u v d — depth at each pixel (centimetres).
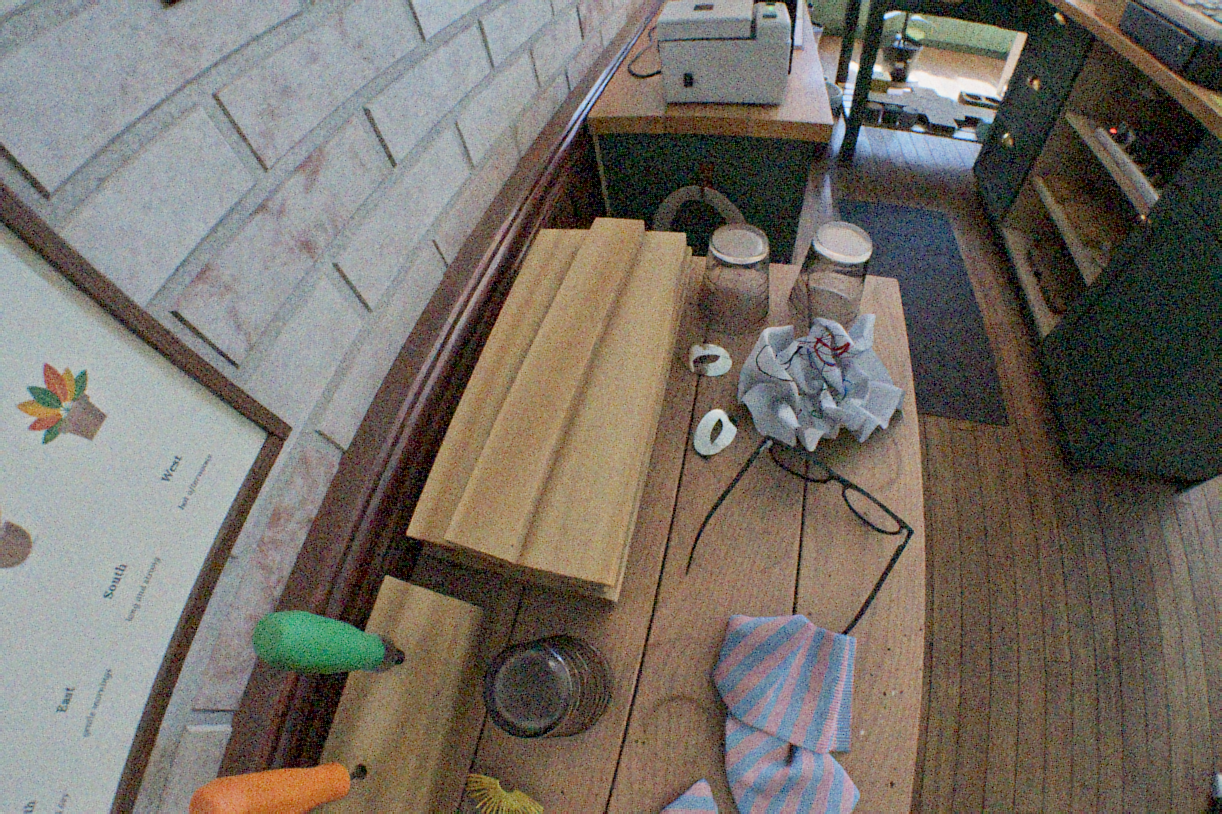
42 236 12.0
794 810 25.3
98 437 16.1
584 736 30.6
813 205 179.5
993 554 101.4
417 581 38.5
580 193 71.8
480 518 32.2
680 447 41.6
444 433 44.6
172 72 15.9
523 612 36.1
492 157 47.8
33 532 13.2
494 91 44.8
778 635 28.5
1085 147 108.2
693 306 50.0
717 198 67.3
